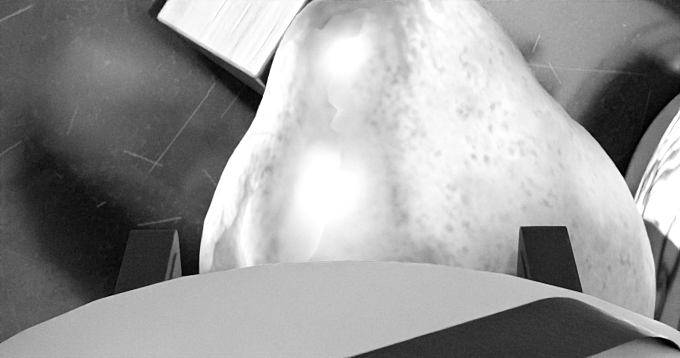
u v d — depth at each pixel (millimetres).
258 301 90
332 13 196
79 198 230
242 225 200
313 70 194
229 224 204
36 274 230
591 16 277
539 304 88
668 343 92
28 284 230
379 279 92
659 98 295
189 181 240
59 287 233
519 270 125
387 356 76
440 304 89
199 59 233
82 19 220
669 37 291
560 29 274
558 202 197
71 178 228
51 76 220
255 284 92
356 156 191
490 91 197
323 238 190
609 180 213
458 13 198
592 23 278
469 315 88
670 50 292
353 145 192
